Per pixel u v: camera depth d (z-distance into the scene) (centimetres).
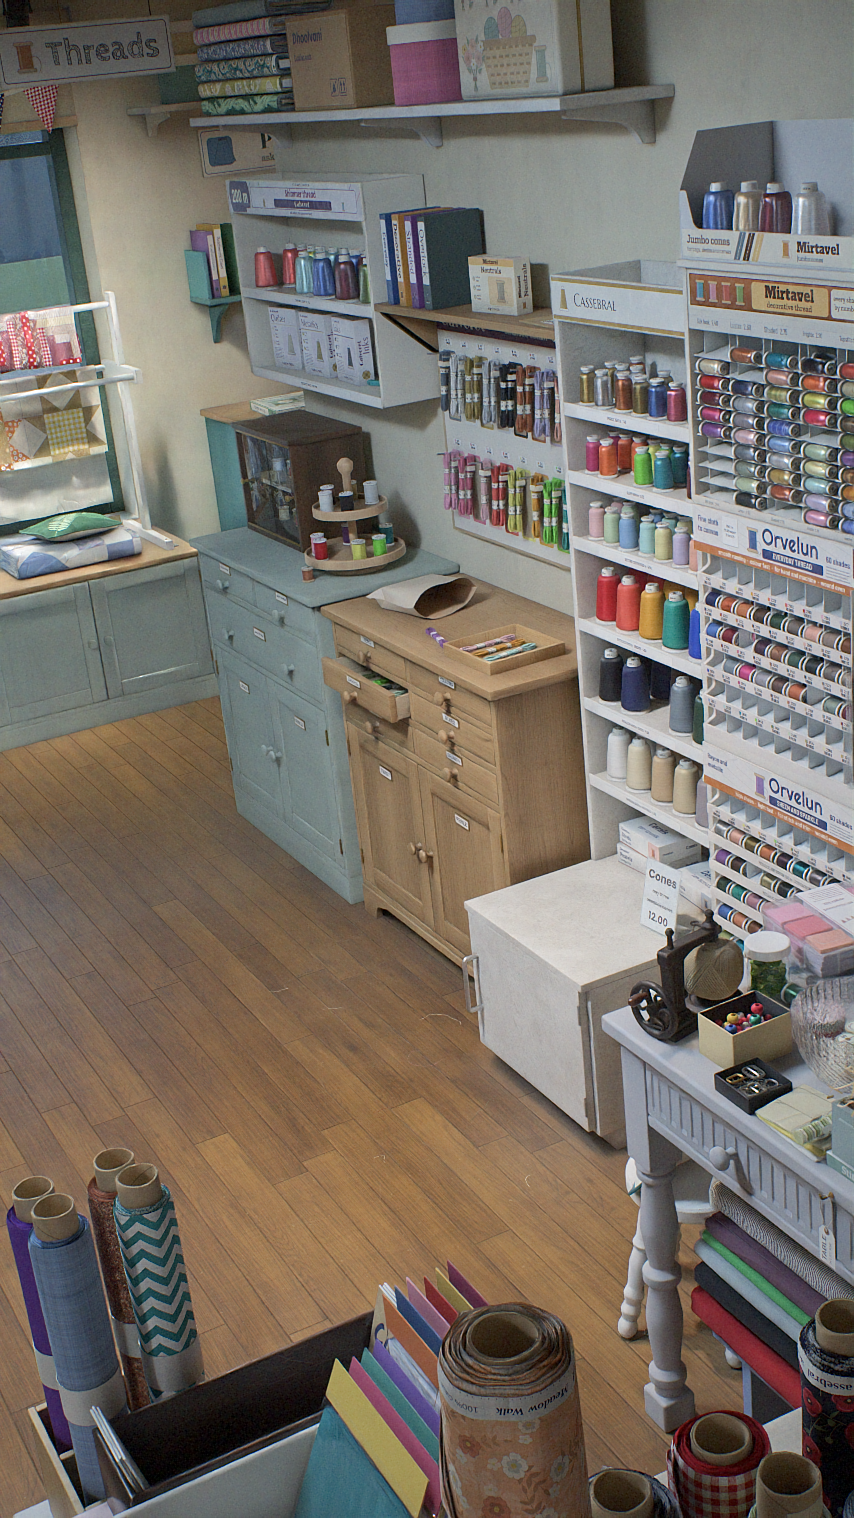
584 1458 99.0
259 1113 391.4
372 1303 327.8
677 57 333.3
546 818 396.1
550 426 404.2
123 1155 190.5
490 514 440.4
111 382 619.8
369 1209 354.7
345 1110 389.1
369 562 460.1
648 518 350.5
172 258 671.1
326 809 483.4
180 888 504.3
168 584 636.8
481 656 397.2
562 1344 95.8
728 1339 273.2
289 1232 350.3
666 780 369.8
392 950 456.6
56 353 622.8
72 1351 179.1
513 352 410.1
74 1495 185.4
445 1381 94.6
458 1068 400.5
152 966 461.5
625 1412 295.5
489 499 438.8
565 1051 361.0
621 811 398.1
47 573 624.4
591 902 380.1
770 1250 264.3
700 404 304.9
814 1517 112.1
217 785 574.7
